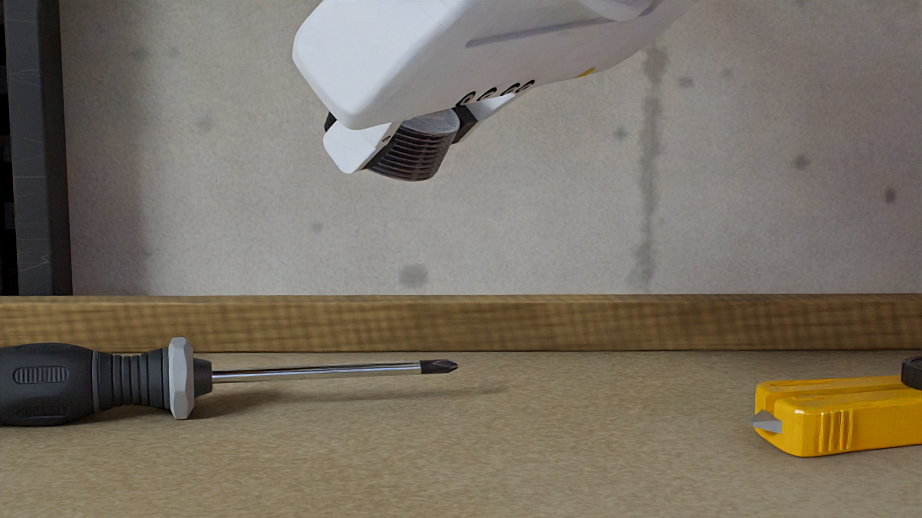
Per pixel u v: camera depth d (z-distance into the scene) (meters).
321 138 0.751
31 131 0.702
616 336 0.712
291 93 0.746
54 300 0.706
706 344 0.714
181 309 0.703
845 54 0.751
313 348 0.709
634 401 0.639
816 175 0.763
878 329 0.715
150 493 0.533
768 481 0.548
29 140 0.703
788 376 0.676
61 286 0.733
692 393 0.651
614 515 0.515
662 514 0.516
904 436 0.583
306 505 0.523
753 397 0.645
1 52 0.717
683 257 0.769
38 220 0.711
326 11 0.473
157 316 0.703
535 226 0.764
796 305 0.711
